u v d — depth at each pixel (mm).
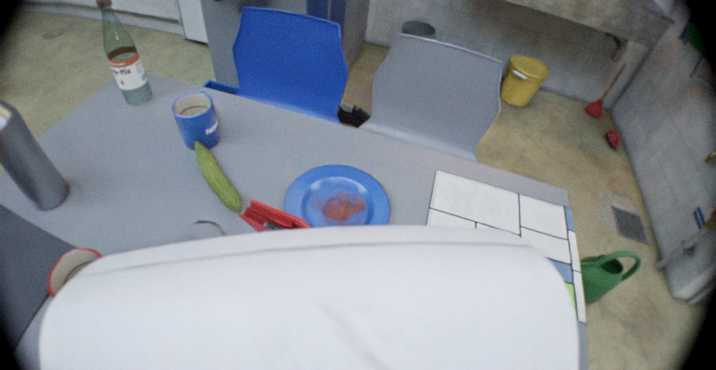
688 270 1300
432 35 2236
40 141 672
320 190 654
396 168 721
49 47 2260
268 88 1212
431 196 677
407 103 1141
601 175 1875
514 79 2127
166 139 711
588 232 1582
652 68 1932
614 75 2194
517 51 2322
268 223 200
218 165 646
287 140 745
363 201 646
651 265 1479
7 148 445
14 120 443
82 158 653
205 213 599
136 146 689
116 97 792
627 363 1159
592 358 1172
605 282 1217
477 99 1046
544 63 2316
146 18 2457
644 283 1409
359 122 1898
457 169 737
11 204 558
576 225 1604
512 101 2233
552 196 712
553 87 2418
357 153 739
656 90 1857
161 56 2247
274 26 1069
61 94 1895
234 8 1344
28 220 542
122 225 563
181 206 603
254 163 690
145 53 2260
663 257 1498
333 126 792
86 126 715
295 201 615
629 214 1686
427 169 728
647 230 1627
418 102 1130
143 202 599
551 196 711
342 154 733
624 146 2092
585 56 2180
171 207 599
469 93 1047
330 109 1179
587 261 1266
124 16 2500
